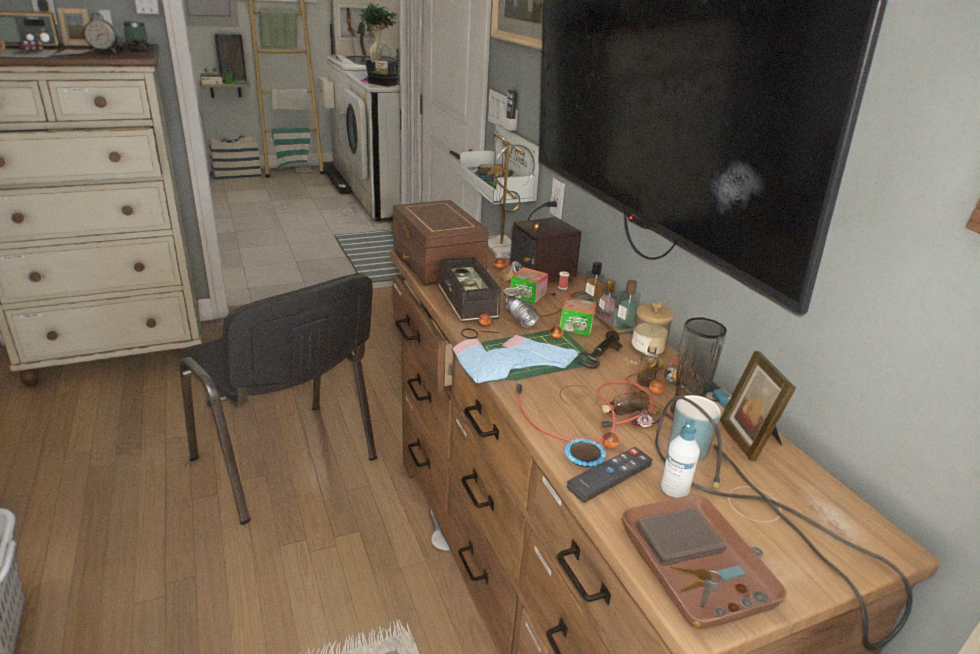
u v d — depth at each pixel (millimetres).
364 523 2233
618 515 1124
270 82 5529
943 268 1031
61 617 1862
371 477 2432
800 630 979
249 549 2109
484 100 2523
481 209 2732
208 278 3294
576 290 1904
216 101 5438
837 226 1194
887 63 1067
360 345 2236
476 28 2528
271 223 4649
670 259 1645
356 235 4526
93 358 2823
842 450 1253
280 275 3909
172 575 2006
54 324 2703
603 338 1664
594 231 1952
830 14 930
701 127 1218
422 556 2122
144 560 2049
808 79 985
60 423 2606
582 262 2041
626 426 1346
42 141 2370
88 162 2455
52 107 2374
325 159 5976
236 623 1875
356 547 2140
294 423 2686
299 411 2758
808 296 1074
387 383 2976
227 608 1916
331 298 1984
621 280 1858
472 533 1812
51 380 2856
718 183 1207
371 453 2505
